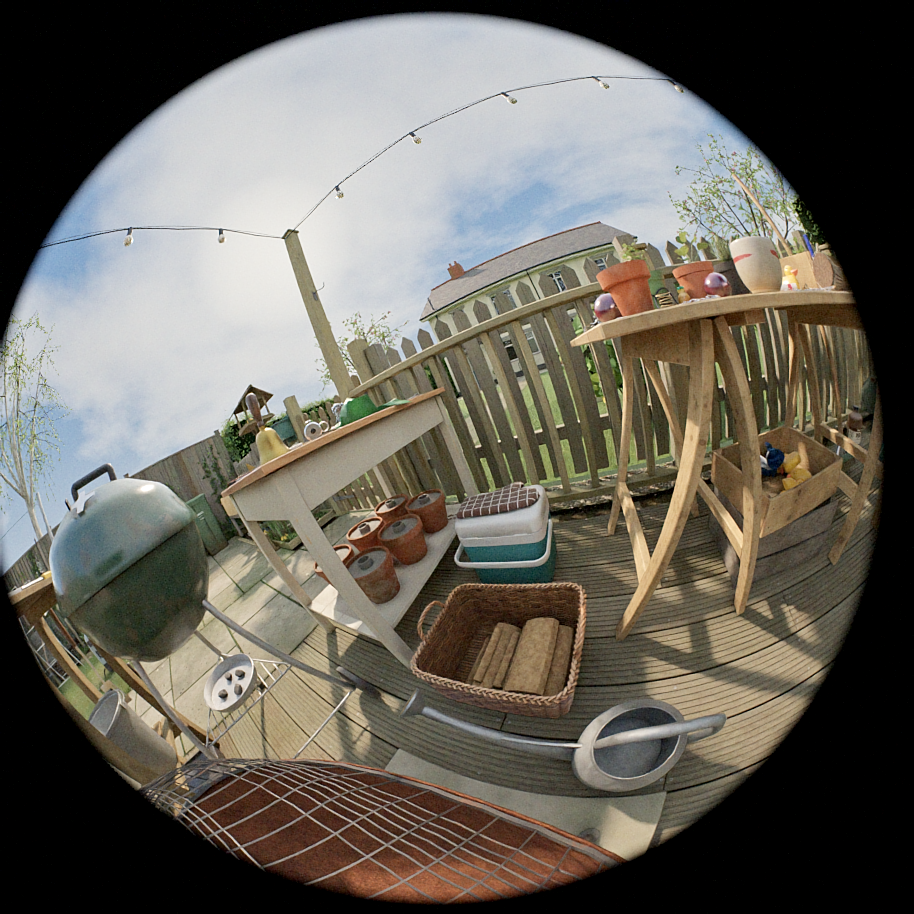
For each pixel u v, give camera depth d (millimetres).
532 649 451
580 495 956
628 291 238
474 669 520
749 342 364
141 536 216
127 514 207
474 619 679
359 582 659
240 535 3132
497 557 764
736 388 174
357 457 620
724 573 349
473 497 876
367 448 654
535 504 713
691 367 224
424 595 930
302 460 489
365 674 615
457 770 257
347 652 726
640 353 436
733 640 187
